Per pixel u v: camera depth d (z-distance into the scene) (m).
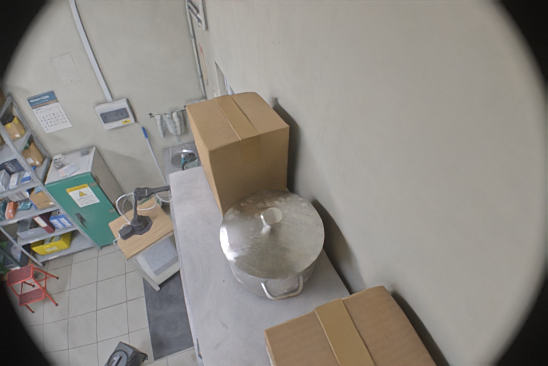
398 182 0.323
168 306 2.433
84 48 1.821
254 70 0.771
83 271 2.660
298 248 0.458
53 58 1.759
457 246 0.258
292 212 0.508
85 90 2.038
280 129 0.543
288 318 0.496
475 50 0.185
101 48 1.878
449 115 0.229
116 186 2.733
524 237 0.184
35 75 1.770
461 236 0.250
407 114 0.278
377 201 0.377
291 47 0.498
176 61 2.195
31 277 2.100
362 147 0.376
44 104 1.951
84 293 2.483
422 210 0.296
